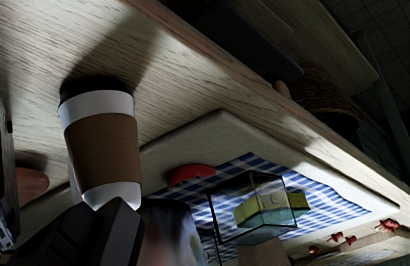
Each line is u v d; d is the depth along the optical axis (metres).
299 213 0.847
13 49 0.391
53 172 0.607
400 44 2.199
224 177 0.708
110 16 0.381
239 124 0.576
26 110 0.472
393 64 2.350
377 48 2.188
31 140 0.525
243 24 1.228
